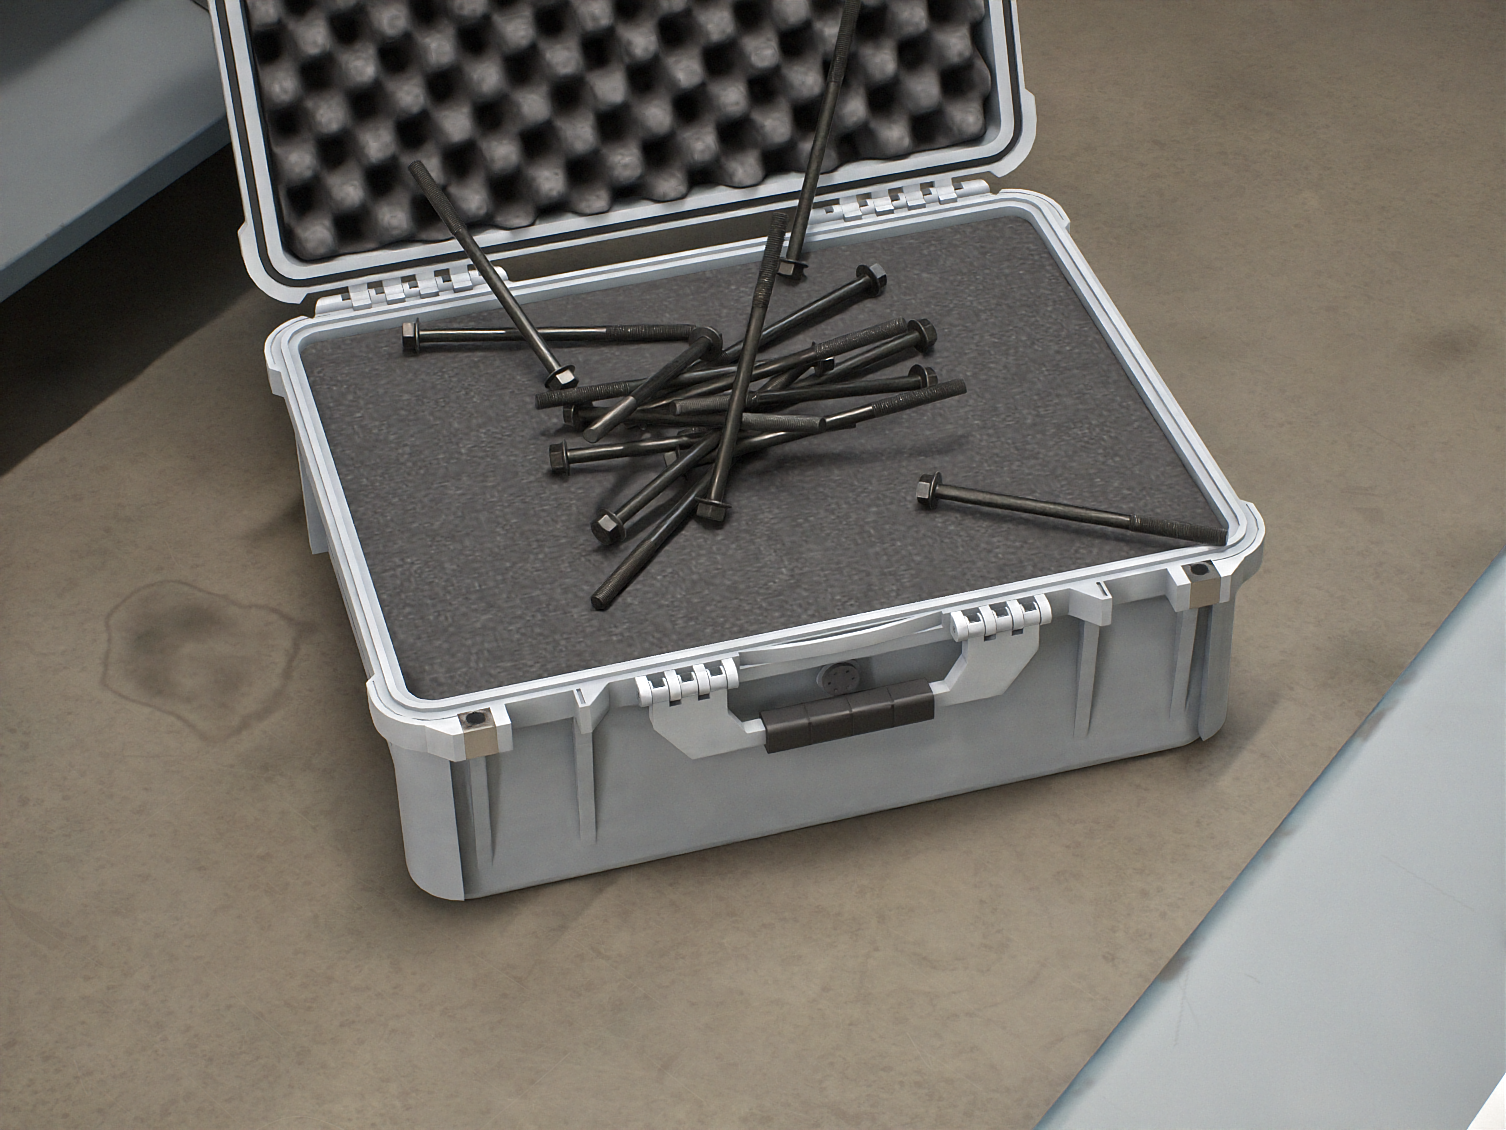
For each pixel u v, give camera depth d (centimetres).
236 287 256.3
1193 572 203.0
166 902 207.2
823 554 206.2
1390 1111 43.2
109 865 209.8
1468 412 240.7
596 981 201.3
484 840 202.9
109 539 233.9
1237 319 249.9
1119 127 269.8
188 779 215.4
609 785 203.2
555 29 226.9
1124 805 211.5
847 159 233.6
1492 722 48.7
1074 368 219.8
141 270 258.3
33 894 208.0
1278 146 267.1
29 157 236.0
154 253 260.0
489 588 204.6
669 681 196.9
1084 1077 43.9
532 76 227.0
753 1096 194.2
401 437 216.1
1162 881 206.4
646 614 202.4
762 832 209.1
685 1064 196.2
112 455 241.0
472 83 224.2
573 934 204.3
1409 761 48.1
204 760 216.7
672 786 204.7
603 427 204.5
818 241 230.4
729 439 207.8
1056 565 204.9
